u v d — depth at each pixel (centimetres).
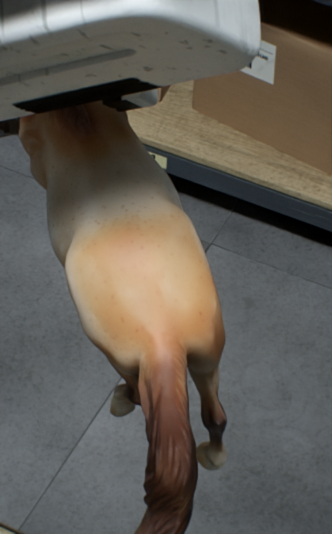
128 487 177.0
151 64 43.4
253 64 196.7
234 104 204.0
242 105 203.1
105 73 44.0
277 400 187.3
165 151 205.0
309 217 199.8
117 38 40.7
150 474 49.8
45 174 52.4
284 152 203.4
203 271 48.6
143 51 42.1
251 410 186.1
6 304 198.0
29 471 178.3
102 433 182.8
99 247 48.0
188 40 41.3
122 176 49.9
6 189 214.3
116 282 47.7
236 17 42.5
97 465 179.3
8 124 53.6
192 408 186.1
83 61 43.3
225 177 202.3
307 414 185.8
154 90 51.5
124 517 173.8
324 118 195.1
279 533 172.7
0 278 201.4
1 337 193.8
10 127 53.7
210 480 178.1
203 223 210.4
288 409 186.3
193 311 47.9
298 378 190.0
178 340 47.7
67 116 50.5
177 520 50.5
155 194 49.6
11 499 175.2
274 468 179.6
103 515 174.0
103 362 191.2
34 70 44.0
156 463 48.3
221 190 204.5
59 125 50.7
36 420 184.0
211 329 48.4
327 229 199.7
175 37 40.9
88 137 50.6
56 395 187.0
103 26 39.7
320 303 199.6
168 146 204.0
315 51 188.5
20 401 186.1
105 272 47.8
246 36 43.0
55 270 202.8
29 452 180.4
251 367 191.2
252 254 206.0
